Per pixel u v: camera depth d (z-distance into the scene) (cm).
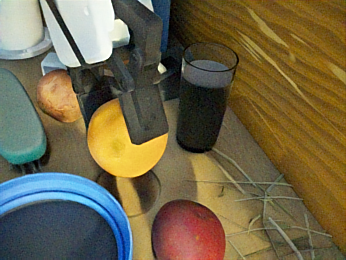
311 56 35.5
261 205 40.3
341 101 32.9
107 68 59.4
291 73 38.9
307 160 39.2
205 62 42.1
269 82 43.2
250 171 44.2
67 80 43.7
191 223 29.6
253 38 44.7
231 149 47.0
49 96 43.2
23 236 34.1
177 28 69.3
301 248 36.5
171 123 50.0
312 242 37.2
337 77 32.8
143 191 40.4
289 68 39.1
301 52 36.8
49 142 45.0
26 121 40.4
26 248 33.2
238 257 35.1
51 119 48.4
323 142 36.2
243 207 39.9
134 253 34.5
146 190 40.5
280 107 42.1
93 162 43.0
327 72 33.8
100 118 26.1
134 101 23.5
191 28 62.7
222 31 52.1
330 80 33.7
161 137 26.5
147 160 26.2
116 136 25.4
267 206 40.3
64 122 48.1
